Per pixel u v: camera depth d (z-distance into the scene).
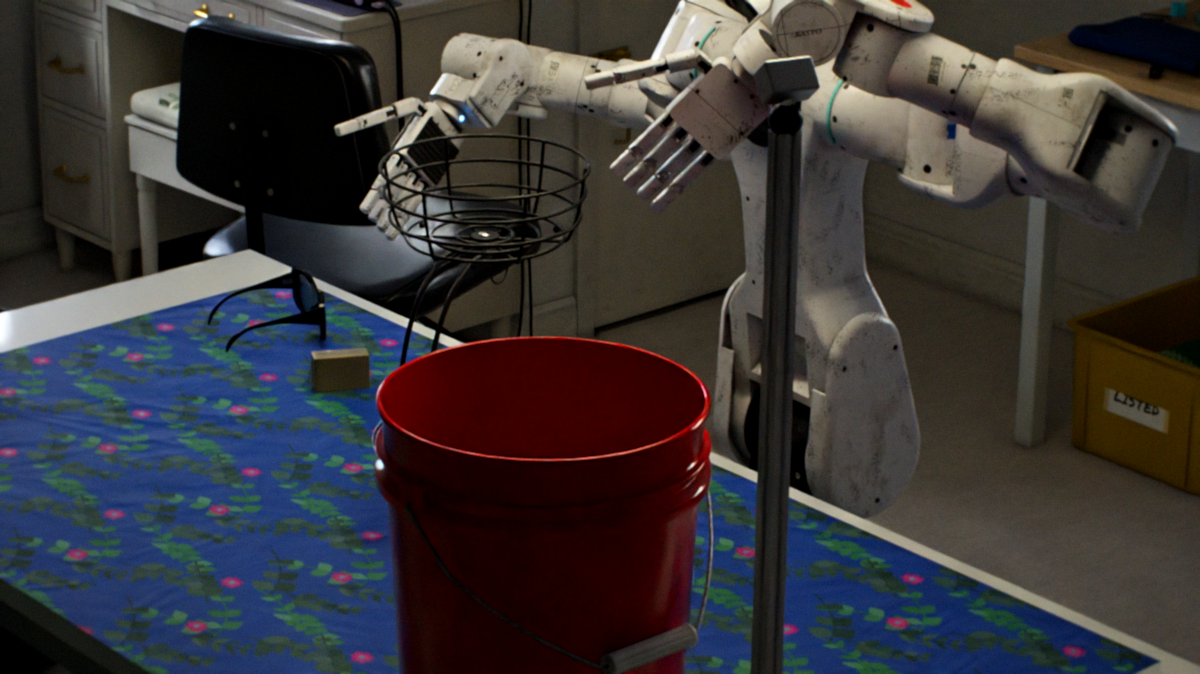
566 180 6.033
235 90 4.706
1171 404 5.465
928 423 5.784
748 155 3.665
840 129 3.506
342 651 3.151
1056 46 5.429
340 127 3.955
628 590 2.755
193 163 4.827
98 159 6.252
